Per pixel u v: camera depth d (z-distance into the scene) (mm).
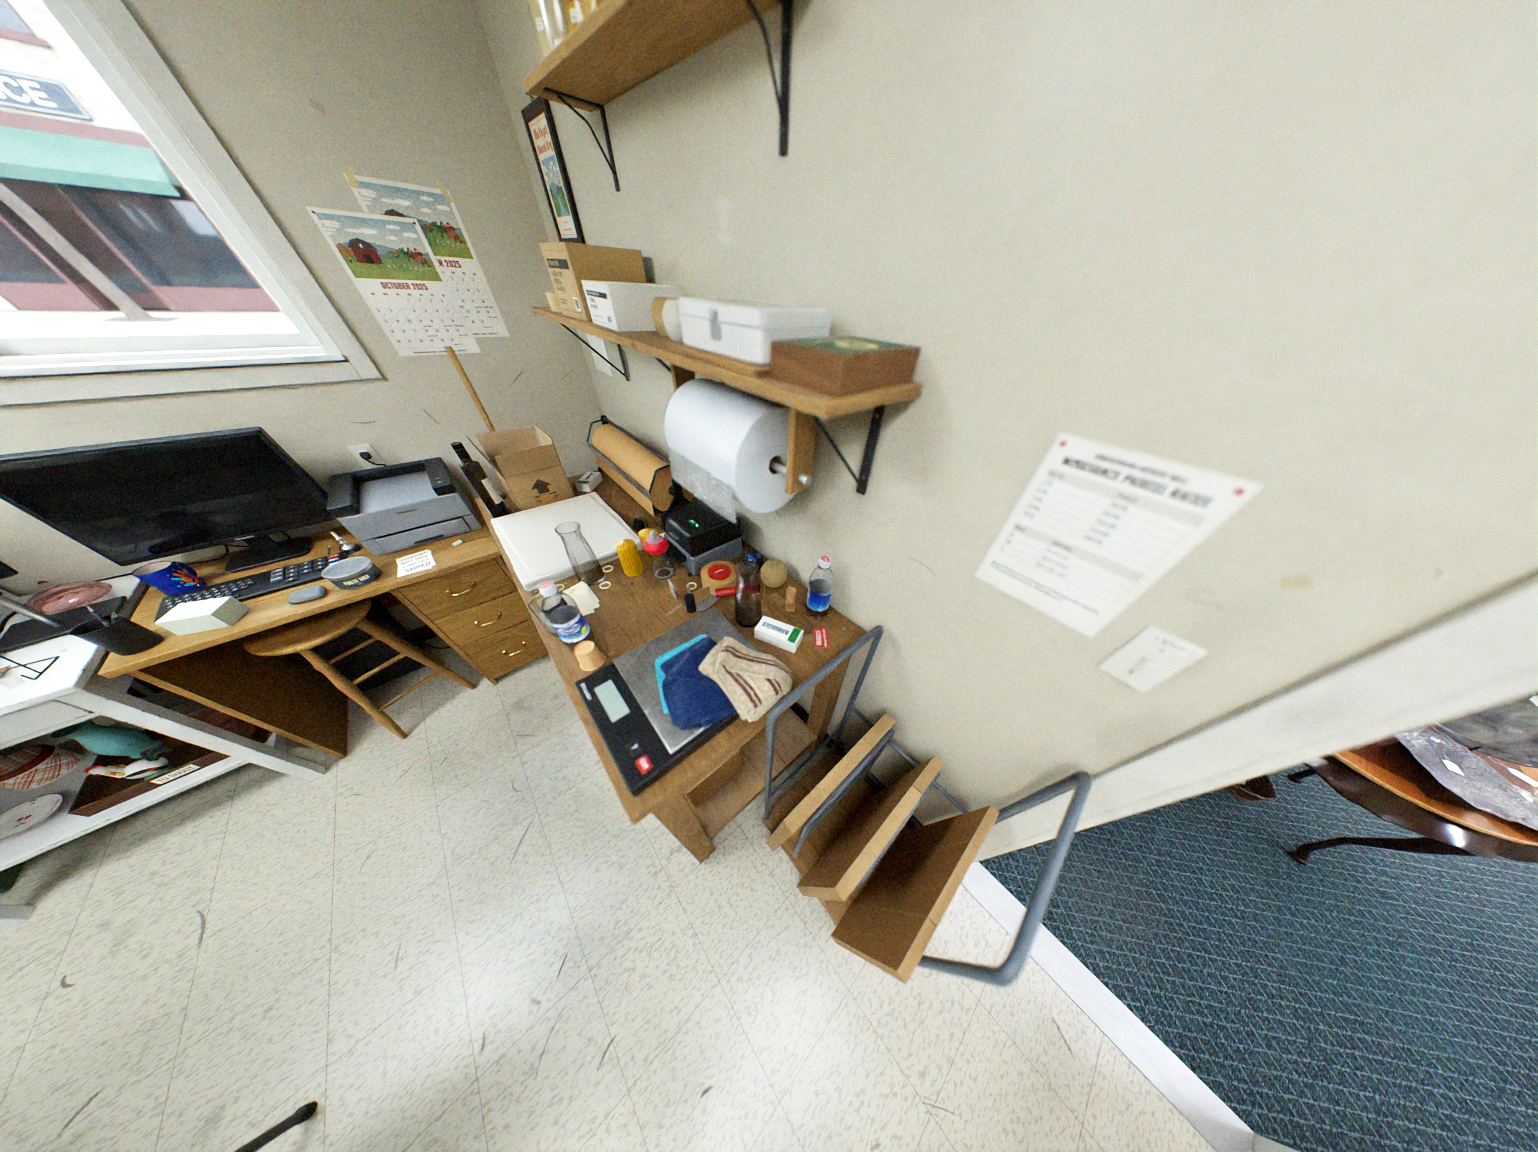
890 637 954
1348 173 278
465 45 1101
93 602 1103
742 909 1199
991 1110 930
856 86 481
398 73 1056
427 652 1752
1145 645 517
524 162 1298
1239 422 370
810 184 584
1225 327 350
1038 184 399
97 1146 828
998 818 894
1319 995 1122
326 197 1087
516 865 1254
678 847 1319
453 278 1336
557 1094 913
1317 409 333
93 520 1041
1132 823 1464
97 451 989
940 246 491
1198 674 491
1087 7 329
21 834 1080
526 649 1781
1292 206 300
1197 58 301
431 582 1346
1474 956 1212
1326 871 1375
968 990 1088
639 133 815
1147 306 381
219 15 871
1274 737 451
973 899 1253
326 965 1055
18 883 1151
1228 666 463
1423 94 248
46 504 982
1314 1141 922
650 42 609
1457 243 261
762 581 1126
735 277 794
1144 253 367
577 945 1115
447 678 1794
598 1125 883
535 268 1464
